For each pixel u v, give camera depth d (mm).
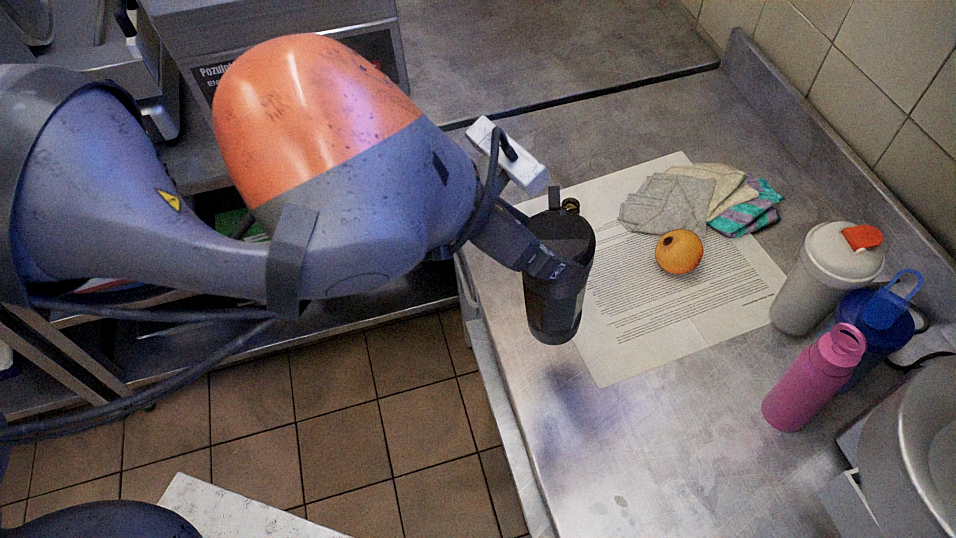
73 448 1889
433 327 2079
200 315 404
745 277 1069
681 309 1037
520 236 558
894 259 1045
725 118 1300
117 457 1867
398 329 2080
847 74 1093
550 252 596
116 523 555
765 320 1019
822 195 1169
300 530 942
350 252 381
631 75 1393
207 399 1962
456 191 475
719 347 995
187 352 1844
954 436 546
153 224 363
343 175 376
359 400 1938
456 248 512
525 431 928
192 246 367
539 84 1389
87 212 353
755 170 1212
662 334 1011
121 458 1867
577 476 887
